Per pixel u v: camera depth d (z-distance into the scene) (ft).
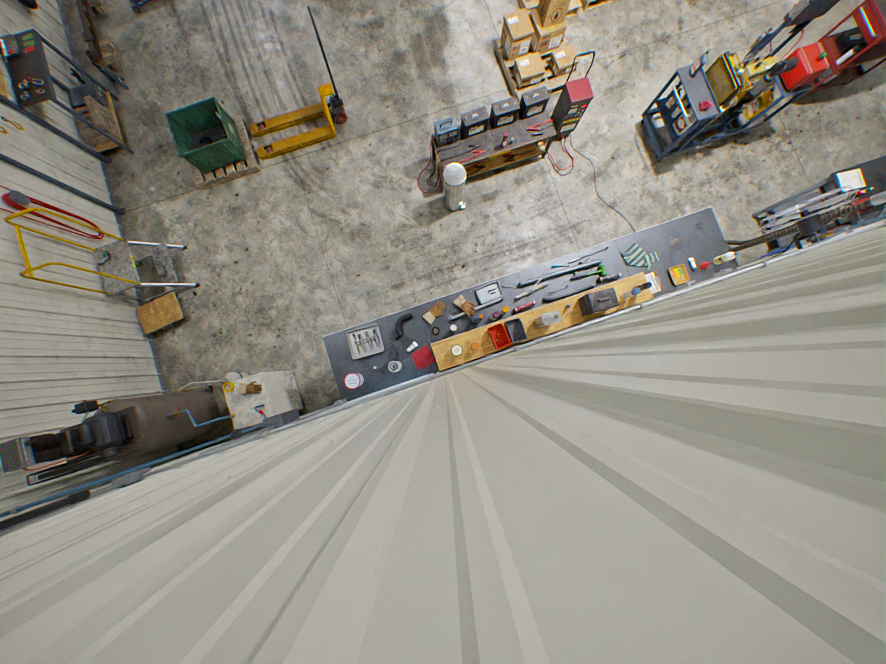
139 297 13.331
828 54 12.456
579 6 13.959
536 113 12.347
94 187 13.023
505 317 10.061
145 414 9.235
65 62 13.594
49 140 11.850
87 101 12.673
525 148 13.397
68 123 12.844
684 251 10.206
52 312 10.070
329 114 13.075
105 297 11.957
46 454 7.762
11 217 9.309
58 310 10.288
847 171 10.732
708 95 11.291
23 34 11.166
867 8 11.208
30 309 9.529
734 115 12.580
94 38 13.639
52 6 13.920
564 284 10.135
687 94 11.300
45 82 11.031
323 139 13.834
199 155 12.445
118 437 8.281
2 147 10.265
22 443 7.334
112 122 13.316
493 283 10.120
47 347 9.668
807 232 6.762
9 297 9.177
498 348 8.750
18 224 9.992
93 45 13.328
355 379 9.410
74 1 13.847
